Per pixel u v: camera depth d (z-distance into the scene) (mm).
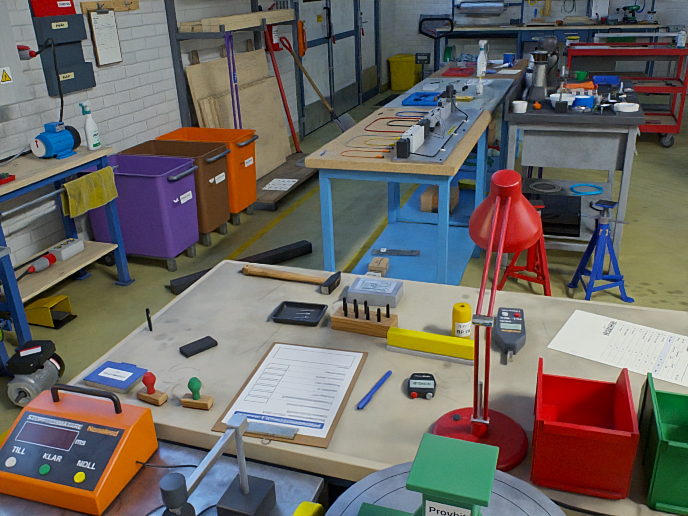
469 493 680
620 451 987
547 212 3891
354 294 1659
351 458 1132
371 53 9006
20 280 3212
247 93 5180
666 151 5953
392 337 1437
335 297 1710
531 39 8780
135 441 1156
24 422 1186
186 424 1238
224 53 5164
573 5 8957
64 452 1129
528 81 3995
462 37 9668
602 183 4486
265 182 5218
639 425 1154
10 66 3020
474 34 9594
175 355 1472
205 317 1635
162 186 3599
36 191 3553
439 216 2684
